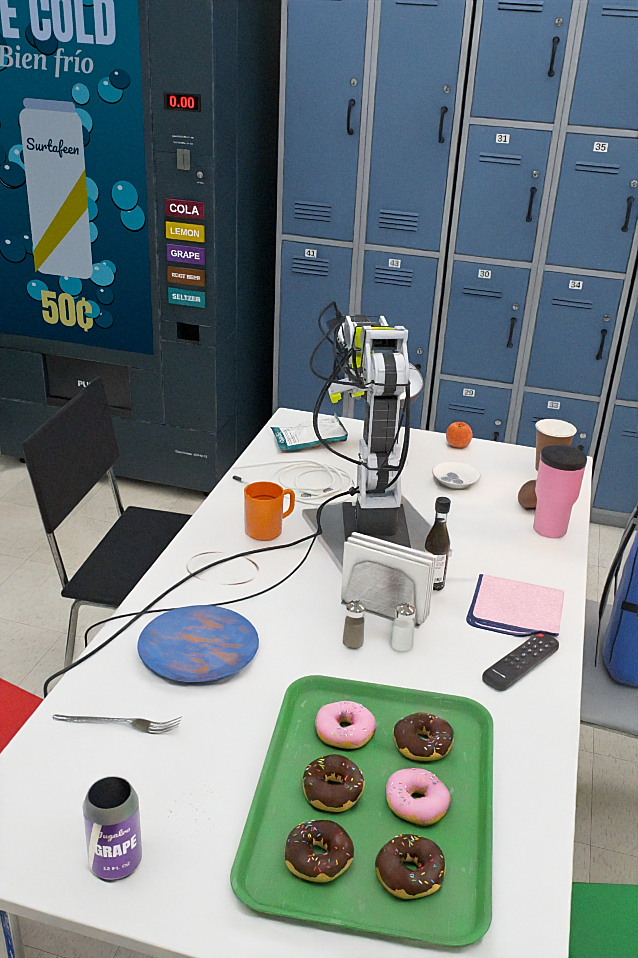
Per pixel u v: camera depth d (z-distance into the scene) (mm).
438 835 1223
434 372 3396
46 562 3044
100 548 2310
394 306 3248
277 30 3171
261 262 3427
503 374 3252
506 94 2843
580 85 2776
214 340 3104
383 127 2985
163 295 3080
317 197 3147
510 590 1724
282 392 3524
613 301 3036
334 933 1095
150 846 1191
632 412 3187
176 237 2966
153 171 2895
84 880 1143
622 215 2909
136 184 2927
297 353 3433
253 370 3554
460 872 1174
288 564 1775
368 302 3267
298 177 3134
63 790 1266
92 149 2915
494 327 3184
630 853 2121
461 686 1490
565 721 1429
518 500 1989
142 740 1354
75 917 1098
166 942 1075
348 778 1262
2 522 3248
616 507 3363
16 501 3379
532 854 1207
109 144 2892
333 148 3059
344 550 1626
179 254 2990
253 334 3480
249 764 1322
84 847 1185
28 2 2760
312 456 2179
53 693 1433
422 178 3024
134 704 1419
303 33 2923
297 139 3078
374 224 3136
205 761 1324
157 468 3408
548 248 3016
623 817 2213
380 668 1519
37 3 2754
